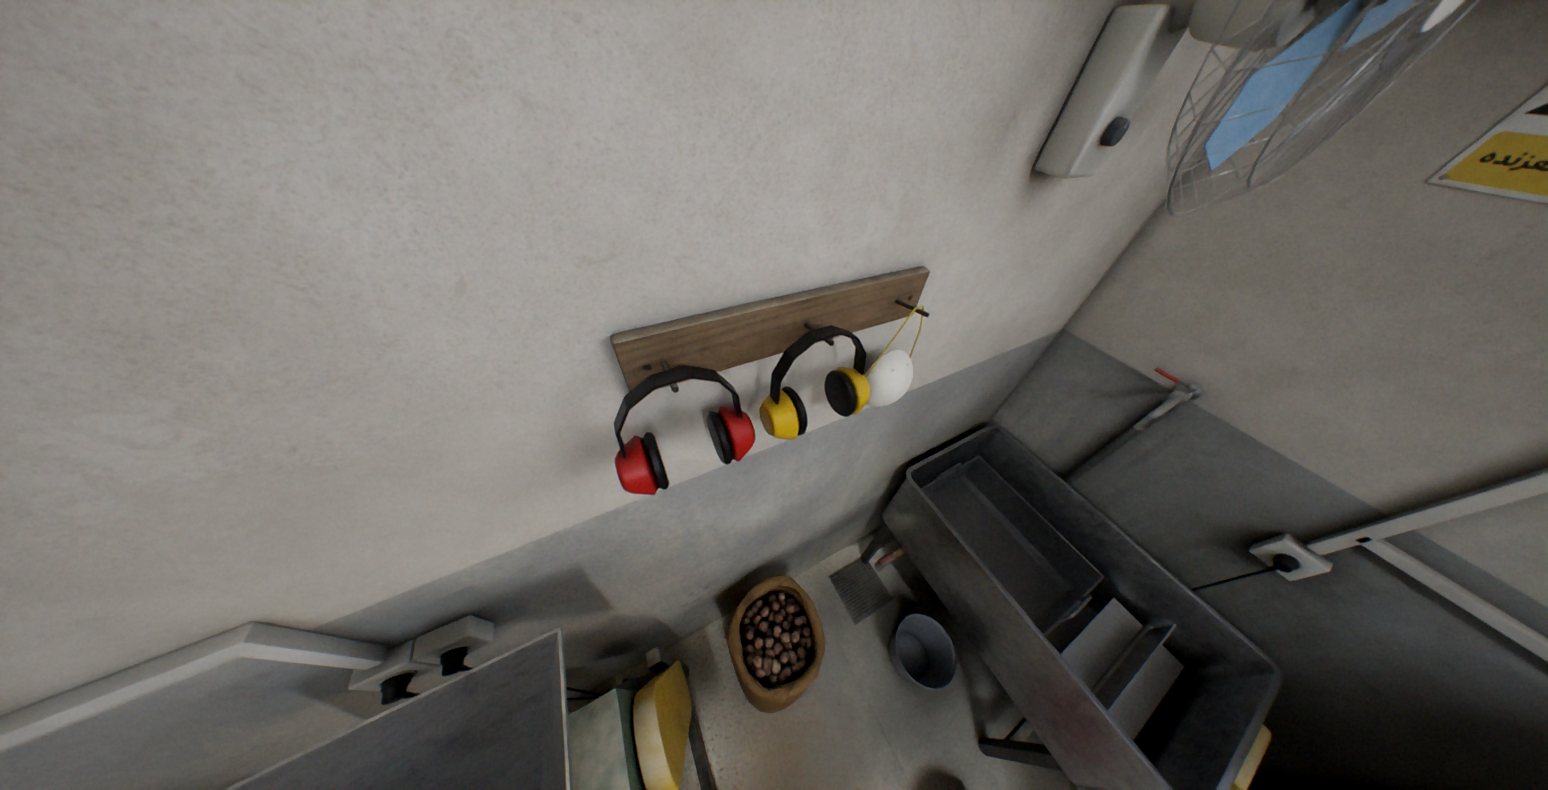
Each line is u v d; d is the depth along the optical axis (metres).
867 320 0.551
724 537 0.928
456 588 0.539
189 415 0.252
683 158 0.298
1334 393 0.696
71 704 0.337
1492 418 0.563
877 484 1.299
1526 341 0.524
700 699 1.353
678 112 0.275
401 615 0.519
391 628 0.528
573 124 0.250
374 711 0.672
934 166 0.433
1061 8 0.368
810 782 1.209
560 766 0.406
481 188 0.249
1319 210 0.653
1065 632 1.166
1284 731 0.905
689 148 0.295
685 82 0.264
